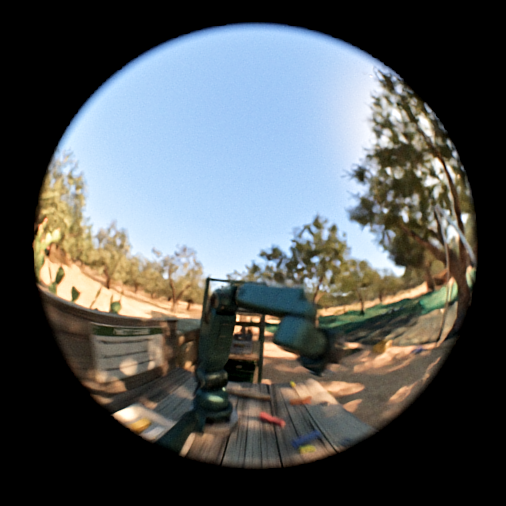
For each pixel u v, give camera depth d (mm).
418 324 965
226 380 195
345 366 1220
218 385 175
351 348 1925
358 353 1519
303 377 1249
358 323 4566
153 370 232
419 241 1259
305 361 134
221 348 228
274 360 2122
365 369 846
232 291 232
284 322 133
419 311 1617
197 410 106
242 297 216
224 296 227
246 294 218
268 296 187
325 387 824
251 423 117
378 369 651
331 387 778
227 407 144
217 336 229
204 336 228
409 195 807
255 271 5338
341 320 7079
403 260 4137
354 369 1002
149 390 131
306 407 172
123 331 185
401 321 1976
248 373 726
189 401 172
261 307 177
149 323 317
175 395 176
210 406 124
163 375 269
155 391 144
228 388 295
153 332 321
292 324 123
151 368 227
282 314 157
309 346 109
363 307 7142
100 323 113
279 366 1794
